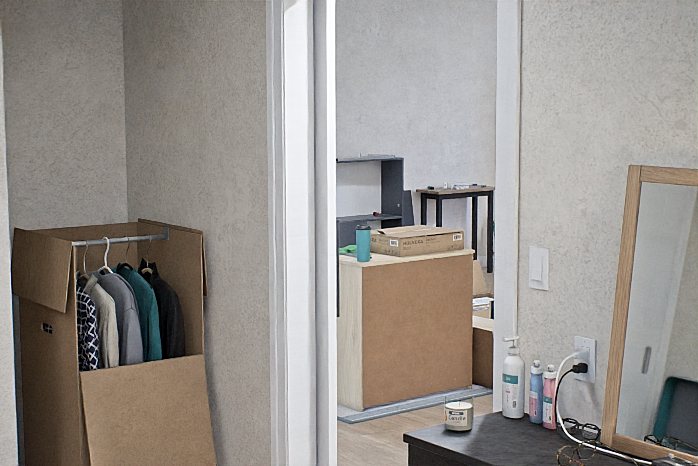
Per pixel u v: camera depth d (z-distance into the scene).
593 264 3.233
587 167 3.223
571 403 3.334
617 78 3.122
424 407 6.614
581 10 3.197
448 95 11.017
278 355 4.421
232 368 4.692
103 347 4.566
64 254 4.417
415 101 10.795
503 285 3.491
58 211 5.074
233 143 4.561
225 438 4.774
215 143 4.660
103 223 5.201
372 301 6.487
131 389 4.544
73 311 4.427
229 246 4.640
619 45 3.108
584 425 3.197
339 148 10.351
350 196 10.445
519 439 3.189
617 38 3.112
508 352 3.378
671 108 2.998
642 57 3.055
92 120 5.125
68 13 5.017
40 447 4.782
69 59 5.039
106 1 5.111
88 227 4.981
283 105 4.283
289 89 4.286
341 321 6.591
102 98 5.143
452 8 10.946
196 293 4.737
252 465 4.635
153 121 5.023
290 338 4.392
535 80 3.344
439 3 10.850
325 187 4.378
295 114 4.311
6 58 4.880
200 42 4.688
